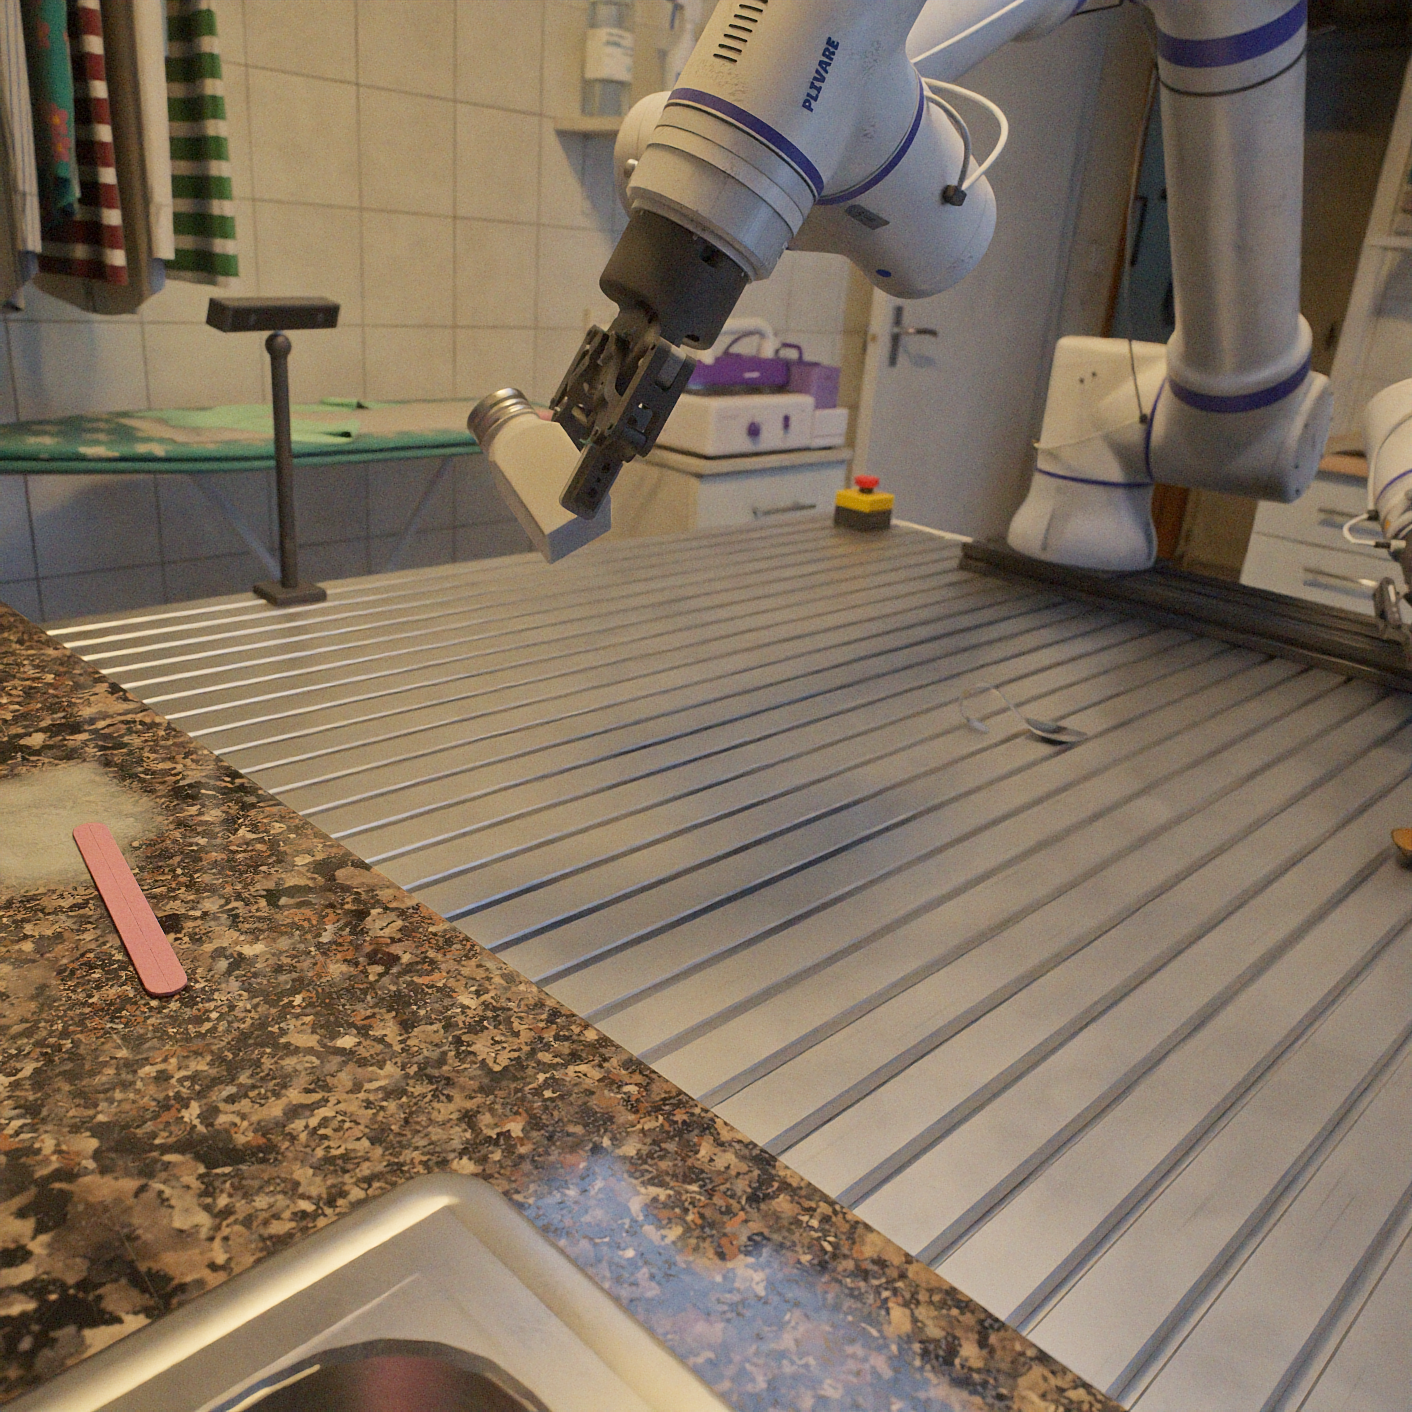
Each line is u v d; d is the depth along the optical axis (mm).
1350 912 852
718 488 2346
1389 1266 542
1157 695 1268
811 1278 359
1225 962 775
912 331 3091
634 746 1033
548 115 2362
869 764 1034
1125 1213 574
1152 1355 501
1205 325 1333
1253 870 902
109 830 579
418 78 2149
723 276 664
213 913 519
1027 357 3686
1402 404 1240
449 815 883
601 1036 460
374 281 2204
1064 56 3347
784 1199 388
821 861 877
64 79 1327
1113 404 1526
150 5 1352
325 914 525
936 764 1047
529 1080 433
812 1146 585
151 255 1448
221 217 1489
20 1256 344
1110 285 4156
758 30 628
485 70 2237
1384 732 1216
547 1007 474
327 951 499
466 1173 388
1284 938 813
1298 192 1222
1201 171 1192
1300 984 758
